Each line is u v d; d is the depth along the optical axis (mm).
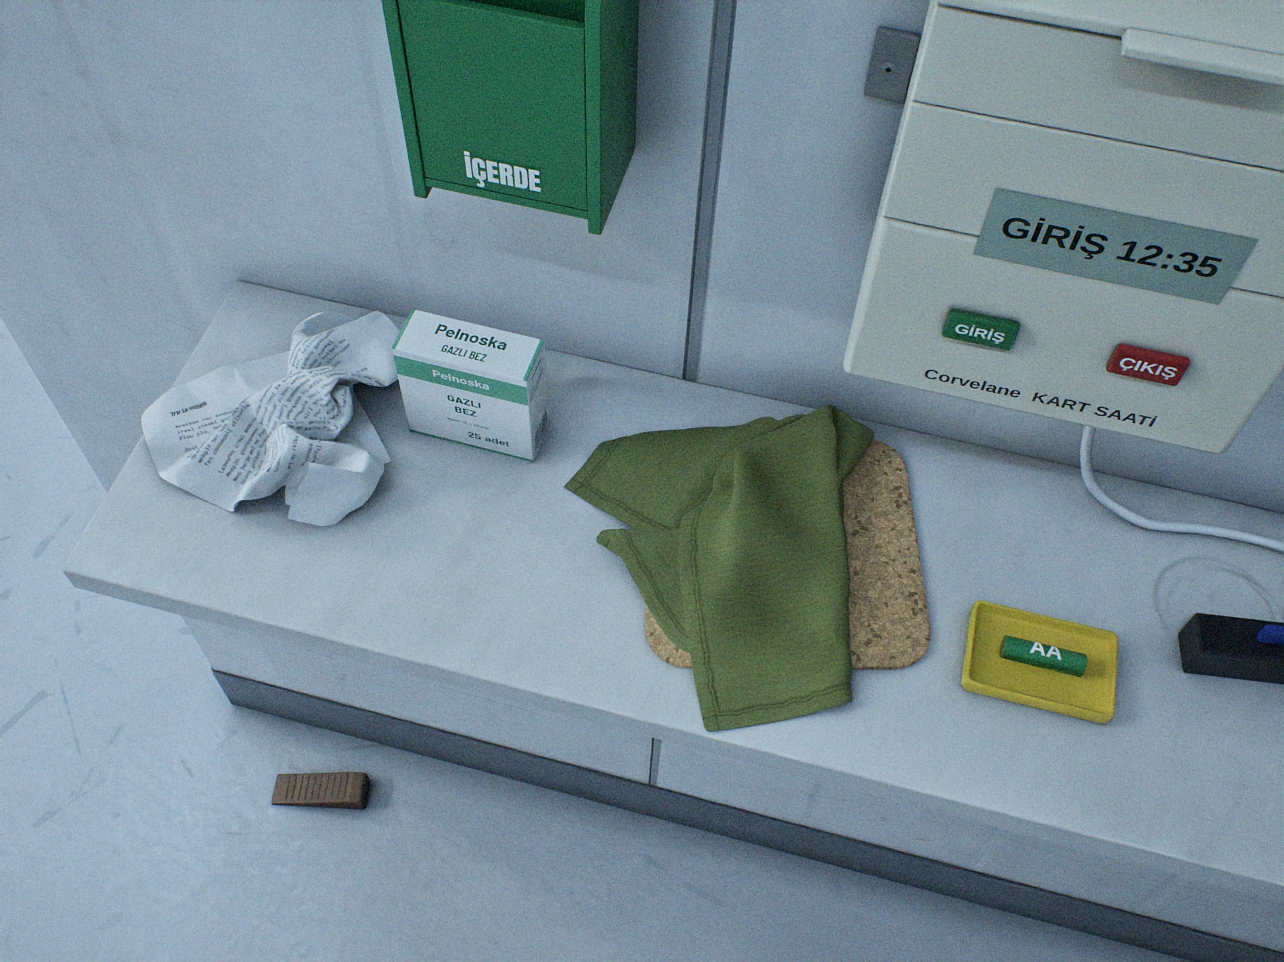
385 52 717
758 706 748
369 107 755
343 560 799
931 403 841
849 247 746
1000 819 725
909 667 767
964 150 525
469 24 596
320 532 810
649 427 864
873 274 597
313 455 800
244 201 856
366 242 858
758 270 782
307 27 717
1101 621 788
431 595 786
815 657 759
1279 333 561
